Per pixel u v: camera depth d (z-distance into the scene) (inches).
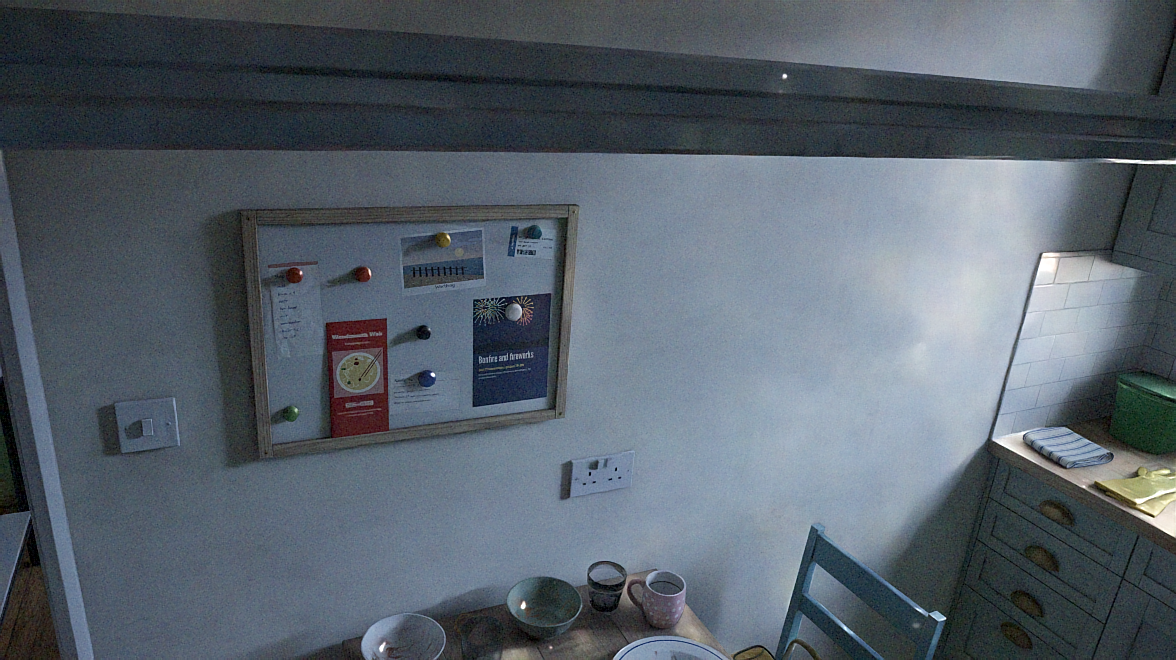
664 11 53.25
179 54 4.63
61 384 45.43
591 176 55.16
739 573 75.97
